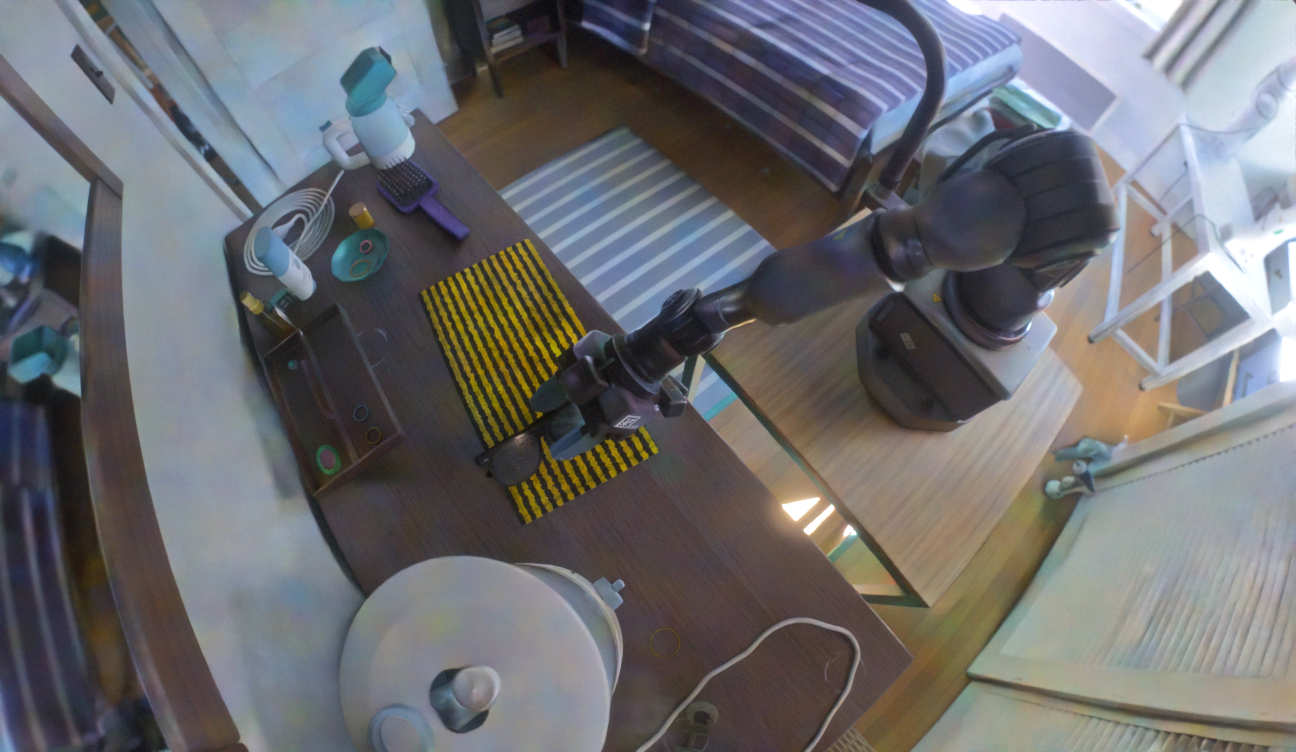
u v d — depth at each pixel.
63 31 0.338
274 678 0.290
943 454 0.644
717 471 0.545
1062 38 1.863
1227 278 0.911
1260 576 0.454
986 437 0.651
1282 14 0.717
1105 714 0.615
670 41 1.555
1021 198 0.195
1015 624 1.105
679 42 1.529
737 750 0.428
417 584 0.267
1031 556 1.247
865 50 1.307
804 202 1.772
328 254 0.676
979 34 1.416
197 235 0.628
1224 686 0.389
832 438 0.657
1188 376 1.399
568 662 0.250
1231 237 0.894
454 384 0.584
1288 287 0.814
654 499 0.534
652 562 0.508
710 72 1.513
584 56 2.175
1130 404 1.433
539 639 0.253
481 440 0.557
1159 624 0.639
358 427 0.516
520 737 0.230
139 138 0.527
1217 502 0.685
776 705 0.446
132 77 0.532
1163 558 0.760
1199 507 0.735
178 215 0.582
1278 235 0.742
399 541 0.516
